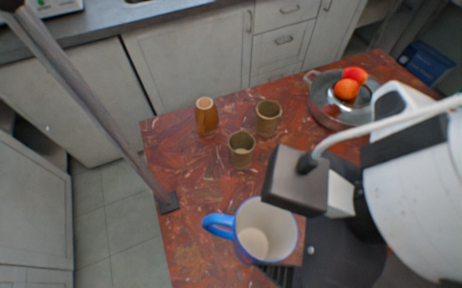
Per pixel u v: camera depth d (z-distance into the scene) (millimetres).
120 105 1198
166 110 1350
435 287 503
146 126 846
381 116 162
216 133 815
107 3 951
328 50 1498
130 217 1358
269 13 1110
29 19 206
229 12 1021
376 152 135
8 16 199
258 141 789
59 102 1051
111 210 1386
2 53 788
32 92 967
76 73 273
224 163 747
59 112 1091
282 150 166
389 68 966
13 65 861
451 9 1413
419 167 110
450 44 1477
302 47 1377
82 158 1399
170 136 816
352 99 796
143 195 1431
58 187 1251
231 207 666
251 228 408
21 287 818
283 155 164
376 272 166
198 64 1181
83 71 982
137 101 1221
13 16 202
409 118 102
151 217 1353
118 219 1354
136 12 901
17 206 932
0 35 847
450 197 97
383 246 172
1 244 805
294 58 1426
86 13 912
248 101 894
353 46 1985
